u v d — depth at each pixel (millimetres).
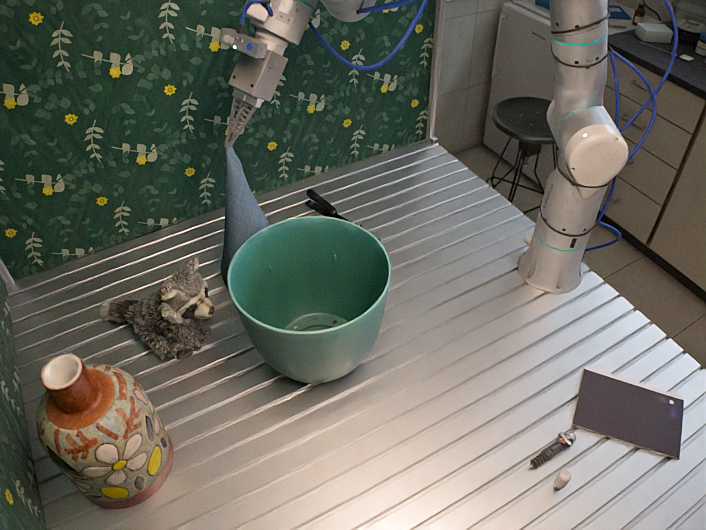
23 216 1242
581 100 1056
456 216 1493
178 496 947
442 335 1205
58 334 1209
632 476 961
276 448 1017
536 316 1240
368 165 1666
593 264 2501
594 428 1028
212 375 1134
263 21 939
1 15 965
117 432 816
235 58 1282
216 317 1246
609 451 999
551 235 1208
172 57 1203
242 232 1150
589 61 982
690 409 1057
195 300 1064
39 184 1217
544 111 2312
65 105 1142
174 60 1209
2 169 1149
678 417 1035
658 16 2546
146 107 1244
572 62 993
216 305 1272
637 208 2400
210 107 1328
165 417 1062
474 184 1595
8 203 1203
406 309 1260
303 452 1011
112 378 860
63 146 1195
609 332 1203
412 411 1086
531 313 1247
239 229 1146
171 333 1123
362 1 858
